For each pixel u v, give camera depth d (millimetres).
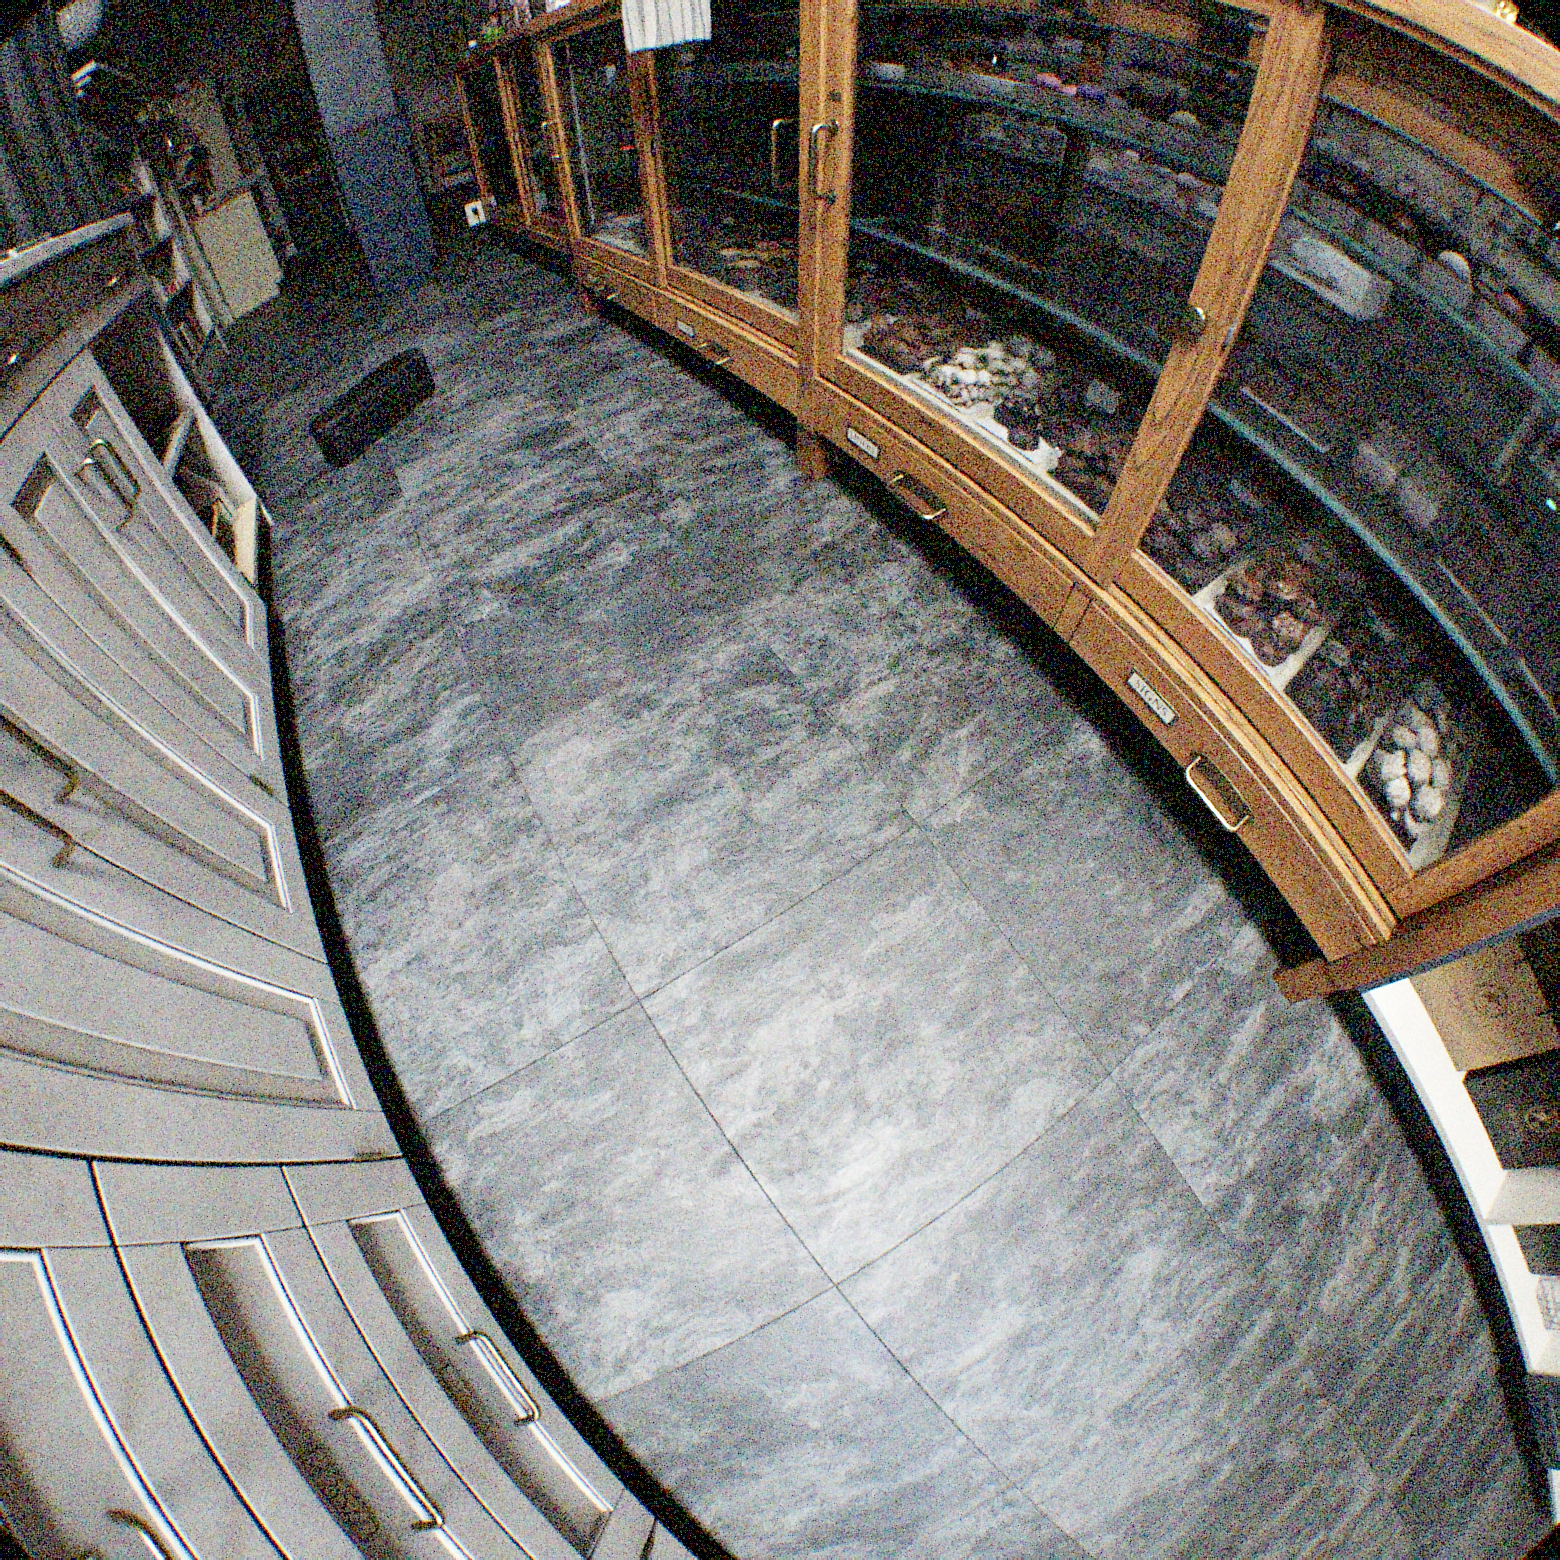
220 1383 154
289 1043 478
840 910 767
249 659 777
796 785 842
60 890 257
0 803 198
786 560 1027
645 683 918
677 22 454
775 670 925
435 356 1531
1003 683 915
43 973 212
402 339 1654
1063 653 942
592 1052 690
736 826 817
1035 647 946
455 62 2713
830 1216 605
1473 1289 384
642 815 825
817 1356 524
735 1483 437
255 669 788
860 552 1036
